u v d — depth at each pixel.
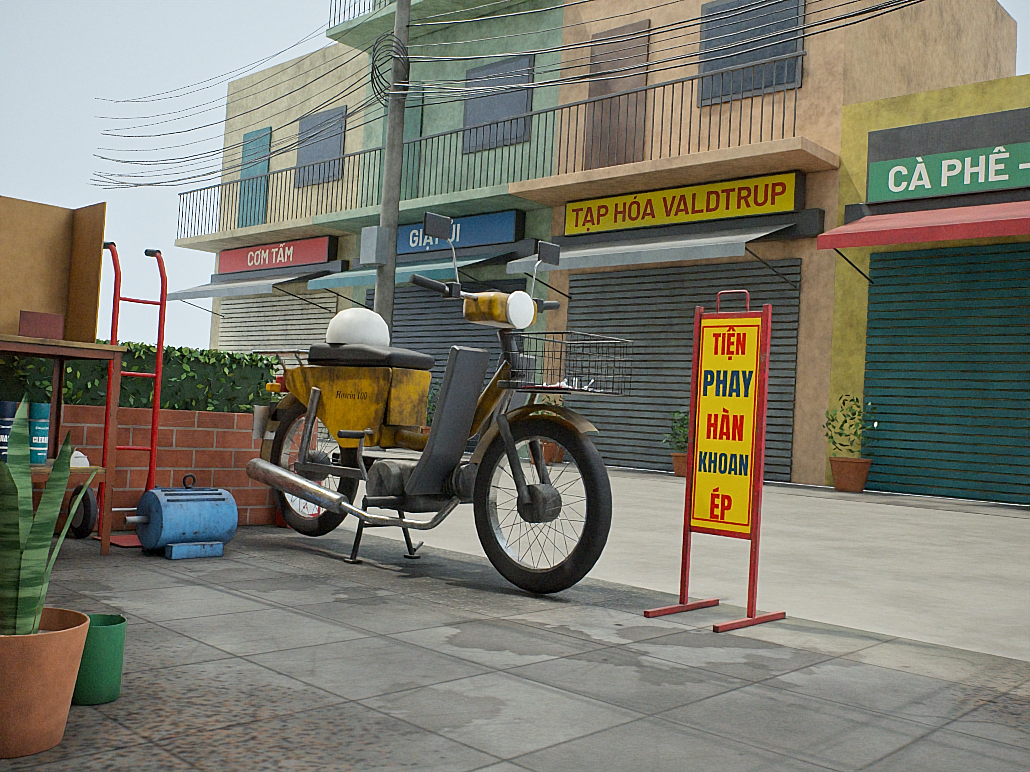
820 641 2.643
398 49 13.232
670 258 10.813
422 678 2.050
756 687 2.129
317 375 3.822
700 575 3.761
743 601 3.238
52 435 3.720
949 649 2.626
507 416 3.260
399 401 3.560
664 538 4.941
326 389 3.776
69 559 3.234
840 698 2.075
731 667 2.298
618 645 2.463
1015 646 2.739
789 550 4.729
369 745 1.619
